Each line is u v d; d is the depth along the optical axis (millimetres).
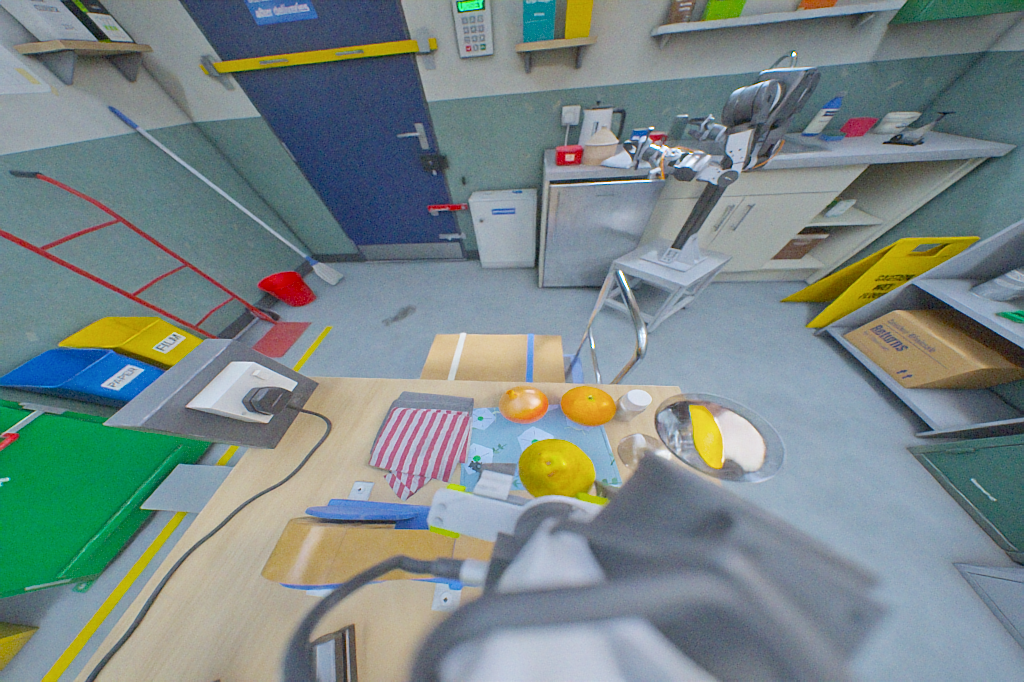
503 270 2243
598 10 1134
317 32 1241
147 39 1296
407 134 1535
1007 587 744
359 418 466
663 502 76
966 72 1217
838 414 1198
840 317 1490
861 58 1208
